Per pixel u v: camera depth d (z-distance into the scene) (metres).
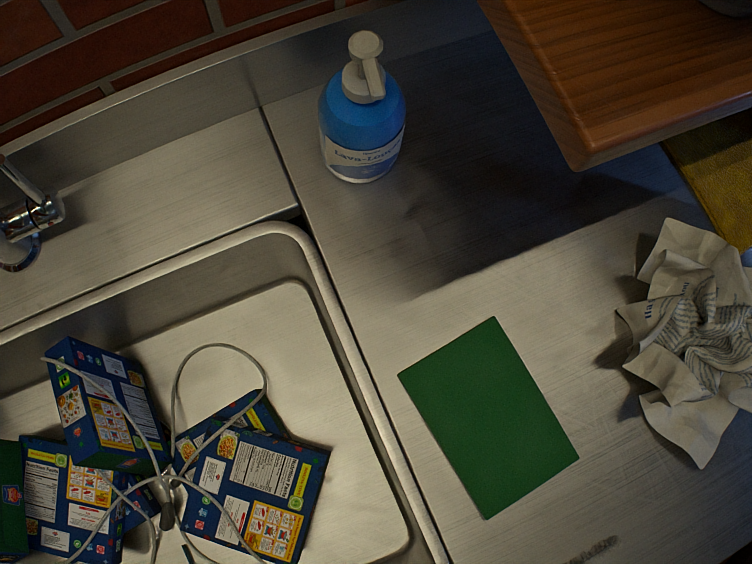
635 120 0.257
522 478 0.527
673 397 0.489
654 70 0.263
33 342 0.576
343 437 0.728
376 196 0.581
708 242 0.559
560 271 0.574
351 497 0.714
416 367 0.543
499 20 0.281
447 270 0.570
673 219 0.549
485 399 0.540
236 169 0.581
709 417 0.551
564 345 0.561
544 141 0.600
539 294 0.569
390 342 0.555
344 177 0.570
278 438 0.652
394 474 0.580
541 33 0.264
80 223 0.565
